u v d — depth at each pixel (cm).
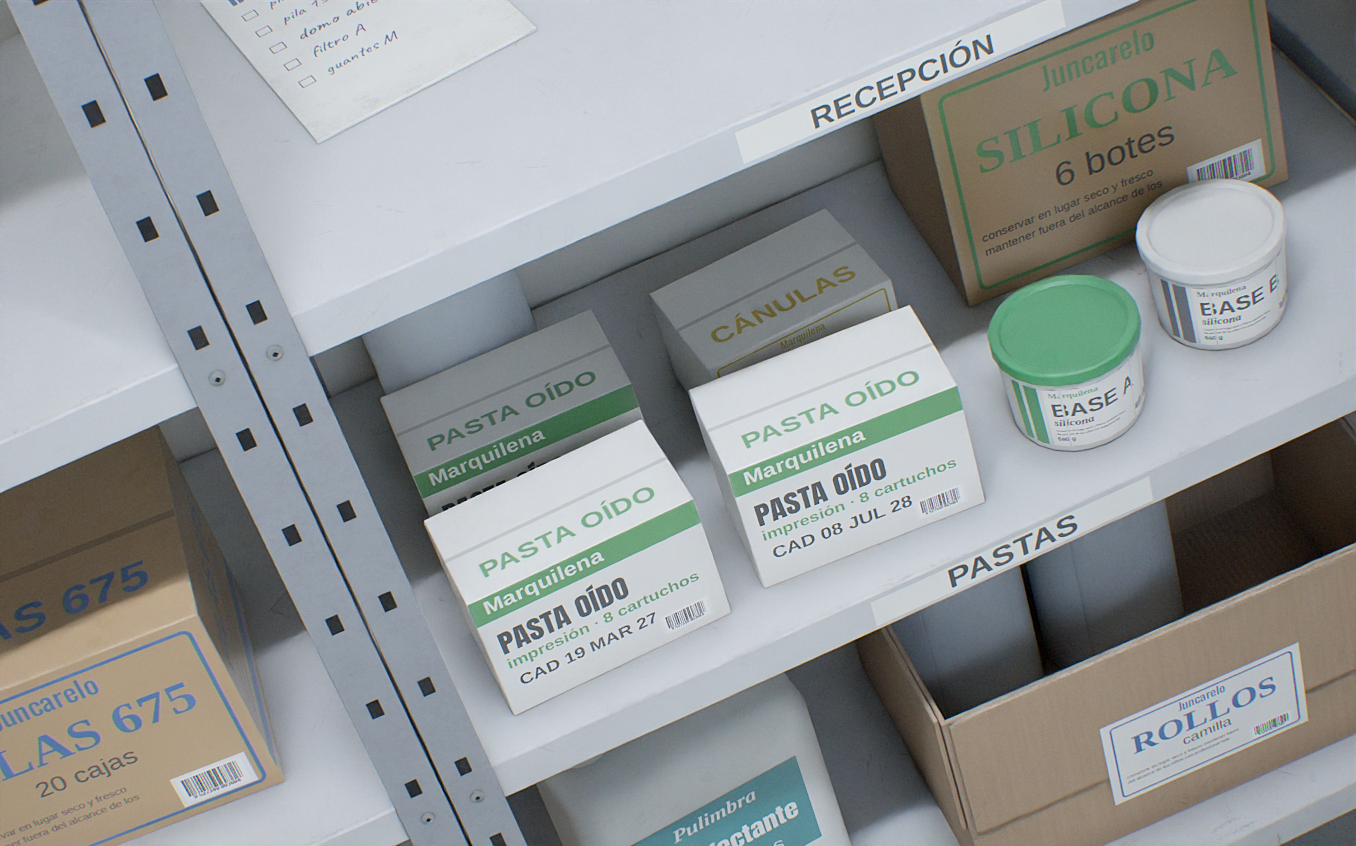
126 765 173.0
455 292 152.1
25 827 173.9
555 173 152.7
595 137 154.3
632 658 177.6
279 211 156.8
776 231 206.2
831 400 175.2
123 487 177.8
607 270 209.3
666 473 174.1
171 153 140.7
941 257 197.2
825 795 200.9
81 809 174.2
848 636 178.1
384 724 168.6
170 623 167.1
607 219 152.7
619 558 172.3
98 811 174.7
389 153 158.2
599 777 193.5
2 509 179.3
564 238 152.5
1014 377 178.1
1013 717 194.9
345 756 177.9
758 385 178.0
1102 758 200.6
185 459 206.2
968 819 200.8
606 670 177.4
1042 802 201.5
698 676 175.6
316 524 157.9
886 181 207.3
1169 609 216.5
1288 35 205.9
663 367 198.1
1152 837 206.9
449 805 174.5
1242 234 181.7
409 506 194.1
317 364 205.3
